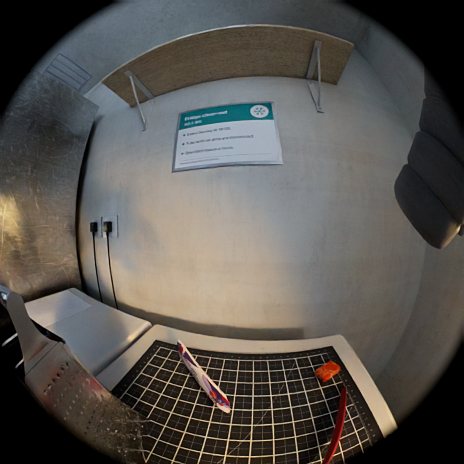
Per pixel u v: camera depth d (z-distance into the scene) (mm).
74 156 396
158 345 232
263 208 387
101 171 488
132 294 473
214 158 397
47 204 304
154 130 436
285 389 137
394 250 314
